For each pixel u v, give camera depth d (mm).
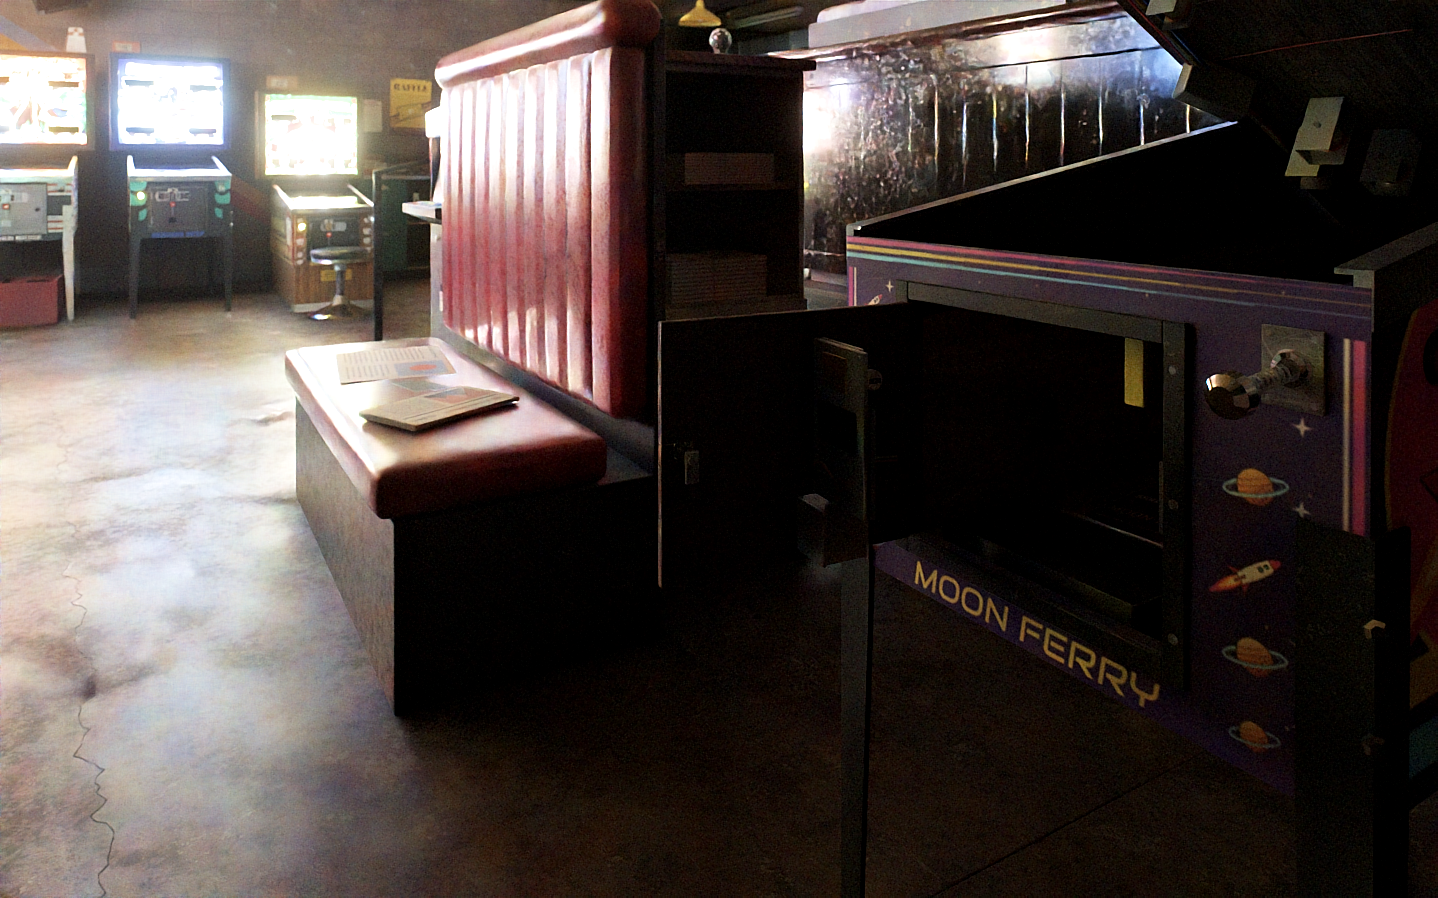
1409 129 1327
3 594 2176
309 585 2223
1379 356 653
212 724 1672
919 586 1030
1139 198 1384
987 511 1094
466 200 2749
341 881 1306
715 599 2151
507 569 1798
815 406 966
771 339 948
